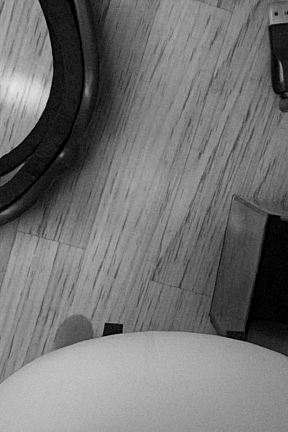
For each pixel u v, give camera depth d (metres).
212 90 0.367
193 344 0.102
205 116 0.369
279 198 0.382
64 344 0.383
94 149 0.365
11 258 0.371
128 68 0.360
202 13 0.359
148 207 0.374
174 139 0.369
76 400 0.089
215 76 0.365
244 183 0.378
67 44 0.282
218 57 0.364
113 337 0.107
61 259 0.374
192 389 0.089
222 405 0.086
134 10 0.355
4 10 0.347
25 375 0.102
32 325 0.379
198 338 0.105
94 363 0.097
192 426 0.081
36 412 0.089
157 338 0.104
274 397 0.091
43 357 0.107
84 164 0.366
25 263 0.373
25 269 0.373
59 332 0.381
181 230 0.379
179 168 0.372
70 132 0.302
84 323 0.382
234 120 0.371
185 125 0.368
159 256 0.380
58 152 0.317
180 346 0.101
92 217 0.372
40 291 0.376
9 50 0.351
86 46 0.278
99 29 0.354
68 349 0.106
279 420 0.086
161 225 0.377
